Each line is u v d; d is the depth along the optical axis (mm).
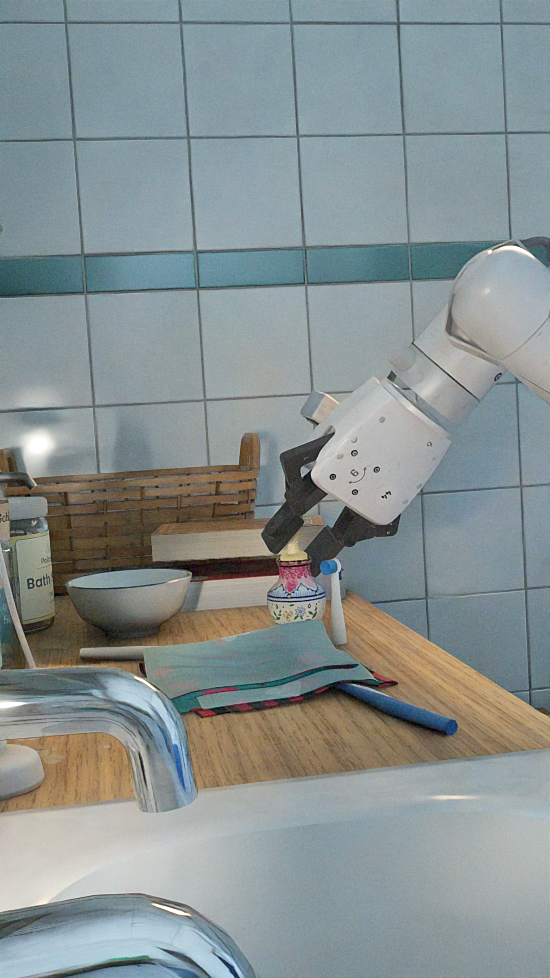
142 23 1390
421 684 719
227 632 933
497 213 1487
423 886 469
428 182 1467
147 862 446
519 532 1522
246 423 1445
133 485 1176
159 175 1404
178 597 933
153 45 1392
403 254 1467
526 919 459
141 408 1420
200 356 1429
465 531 1508
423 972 466
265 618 987
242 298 1433
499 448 1509
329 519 1473
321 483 867
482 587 1518
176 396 1426
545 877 455
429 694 693
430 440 873
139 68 1391
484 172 1480
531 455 1518
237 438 1444
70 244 1390
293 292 1445
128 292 1409
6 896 403
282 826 464
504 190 1486
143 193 1402
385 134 1454
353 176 1448
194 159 1410
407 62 1451
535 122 1488
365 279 1460
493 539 1516
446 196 1472
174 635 934
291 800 485
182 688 722
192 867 454
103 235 1396
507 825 464
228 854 458
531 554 1527
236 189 1422
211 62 1406
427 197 1468
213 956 176
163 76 1397
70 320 1396
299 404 1456
